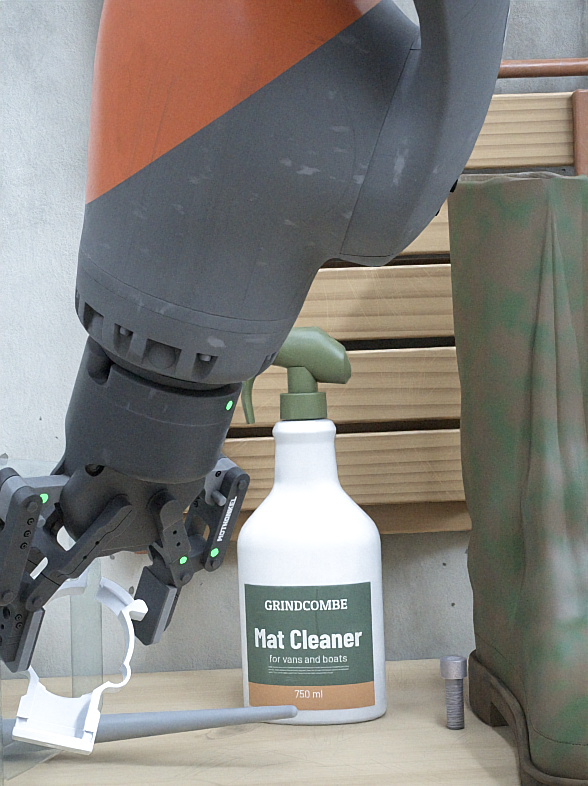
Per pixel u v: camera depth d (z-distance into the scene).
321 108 0.513
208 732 0.895
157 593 0.690
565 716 0.733
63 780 0.805
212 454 0.617
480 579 0.889
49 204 1.065
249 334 0.571
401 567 1.085
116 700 0.988
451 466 1.034
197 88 0.512
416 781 0.777
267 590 0.903
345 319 1.025
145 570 0.696
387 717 0.914
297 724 0.902
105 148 0.547
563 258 0.837
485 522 0.872
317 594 0.896
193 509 0.697
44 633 1.075
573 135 1.022
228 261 0.547
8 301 1.066
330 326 1.025
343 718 0.899
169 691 1.008
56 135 1.063
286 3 0.506
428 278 1.026
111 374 0.590
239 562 0.921
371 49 0.519
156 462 0.599
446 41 0.483
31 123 1.062
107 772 0.817
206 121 0.515
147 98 0.523
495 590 0.873
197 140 0.519
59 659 1.077
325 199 0.531
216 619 1.080
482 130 1.022
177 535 0.658
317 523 0.899
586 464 0.834
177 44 0.511
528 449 0.845
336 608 0.896
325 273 1.023
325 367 0.910
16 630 0.632
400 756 0.825
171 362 0.573
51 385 1.069
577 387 0.836
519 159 1.025
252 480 1.028
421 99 0.512
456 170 0.540
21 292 1.066
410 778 0.783
